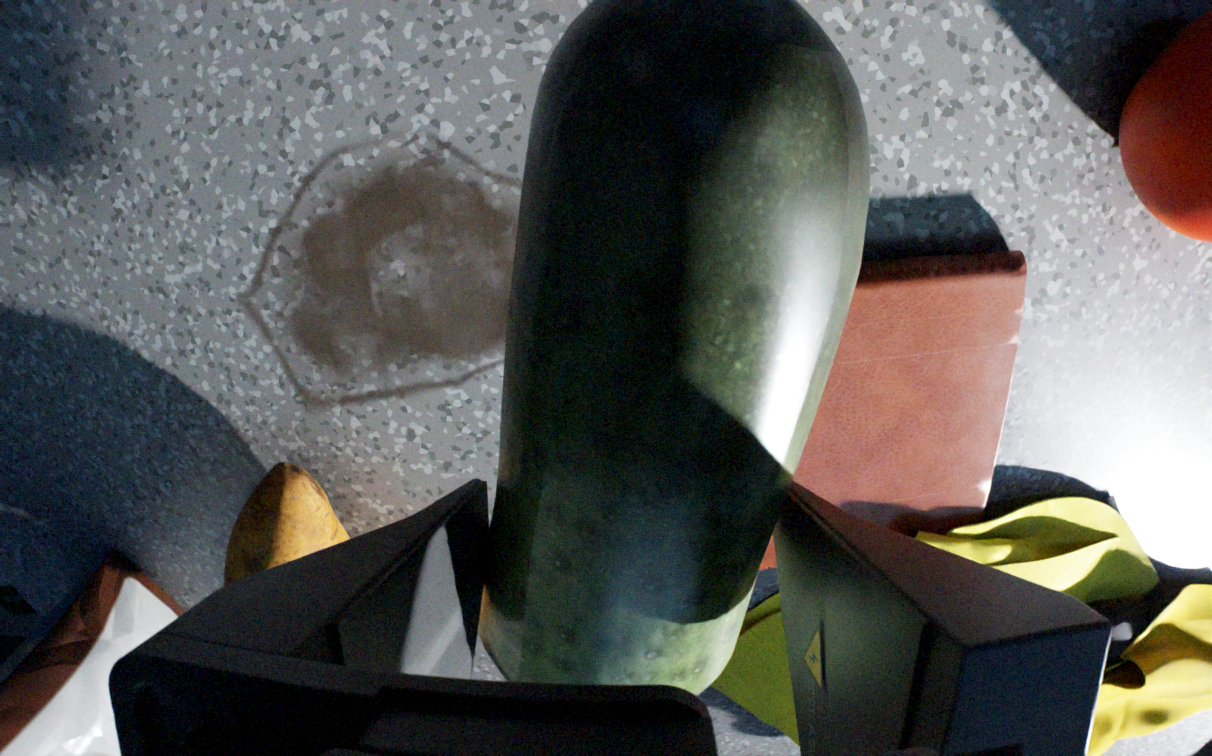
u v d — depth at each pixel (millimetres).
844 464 200
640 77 76
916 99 152
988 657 60
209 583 251
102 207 165
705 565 108
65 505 232
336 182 165
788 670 262
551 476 104
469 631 120
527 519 110
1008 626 64
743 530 108
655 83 76
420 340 189
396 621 86
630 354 91
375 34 146
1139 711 286
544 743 52
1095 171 158
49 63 144
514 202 169
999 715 61
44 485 227
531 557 113
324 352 191
